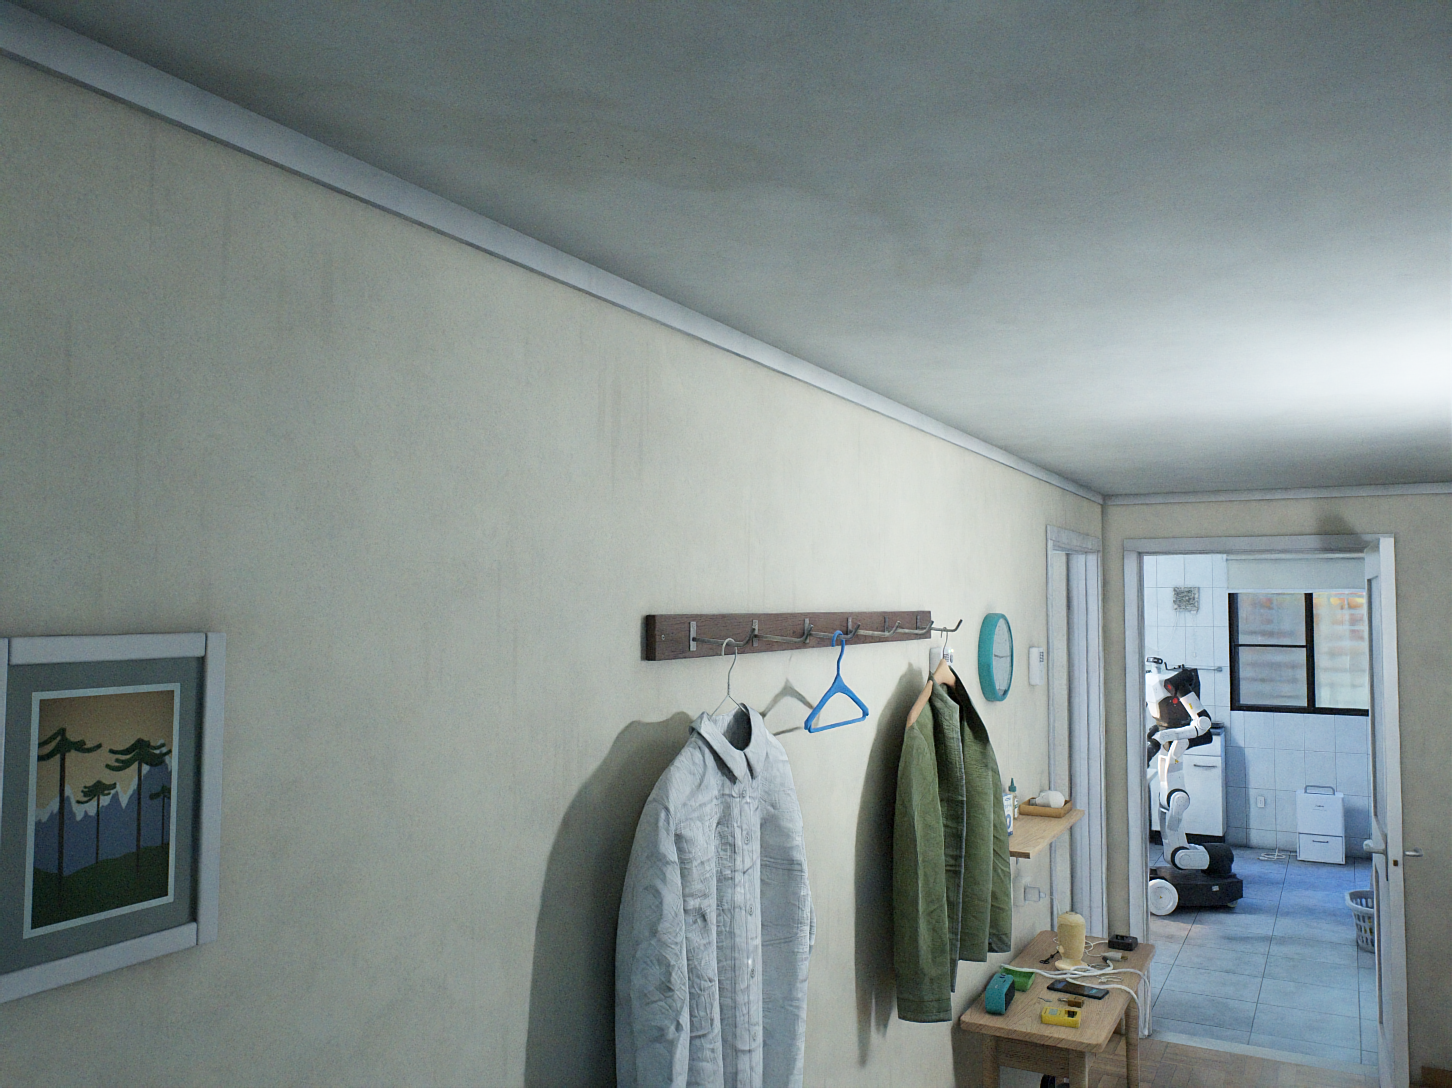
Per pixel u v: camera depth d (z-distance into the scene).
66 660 0.936
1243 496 4.810
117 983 0.990
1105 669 5.046
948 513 3.108
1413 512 4.531
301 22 0.947
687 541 1.868
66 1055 0.950
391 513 1.288
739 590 2.024
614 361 1.692
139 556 1.017
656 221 1.439
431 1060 1.324
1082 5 0.916
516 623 1.478
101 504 0.987
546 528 1.538
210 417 1.085
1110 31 0.958
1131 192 1.332
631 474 1.725
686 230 1.473
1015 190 1.327
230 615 1.099
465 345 1.404
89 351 0.981
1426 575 4.500
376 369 1.273
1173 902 6.815
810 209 1.393
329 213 1.219
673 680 1.819
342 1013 1.209
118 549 1.000
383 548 1.276
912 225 1.451
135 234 1.021
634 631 1.723
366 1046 1.237
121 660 0.980
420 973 1.312
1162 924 6.627
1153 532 4.981
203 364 1.079
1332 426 3.078
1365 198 1.349
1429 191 1.326
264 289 1.142
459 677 1.381
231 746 1.097
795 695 2.220
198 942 1.038
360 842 1.237
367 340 1.262
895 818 2.526
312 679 1.184
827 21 0.943
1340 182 1.298
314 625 1.188
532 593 1.508
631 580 1.718
